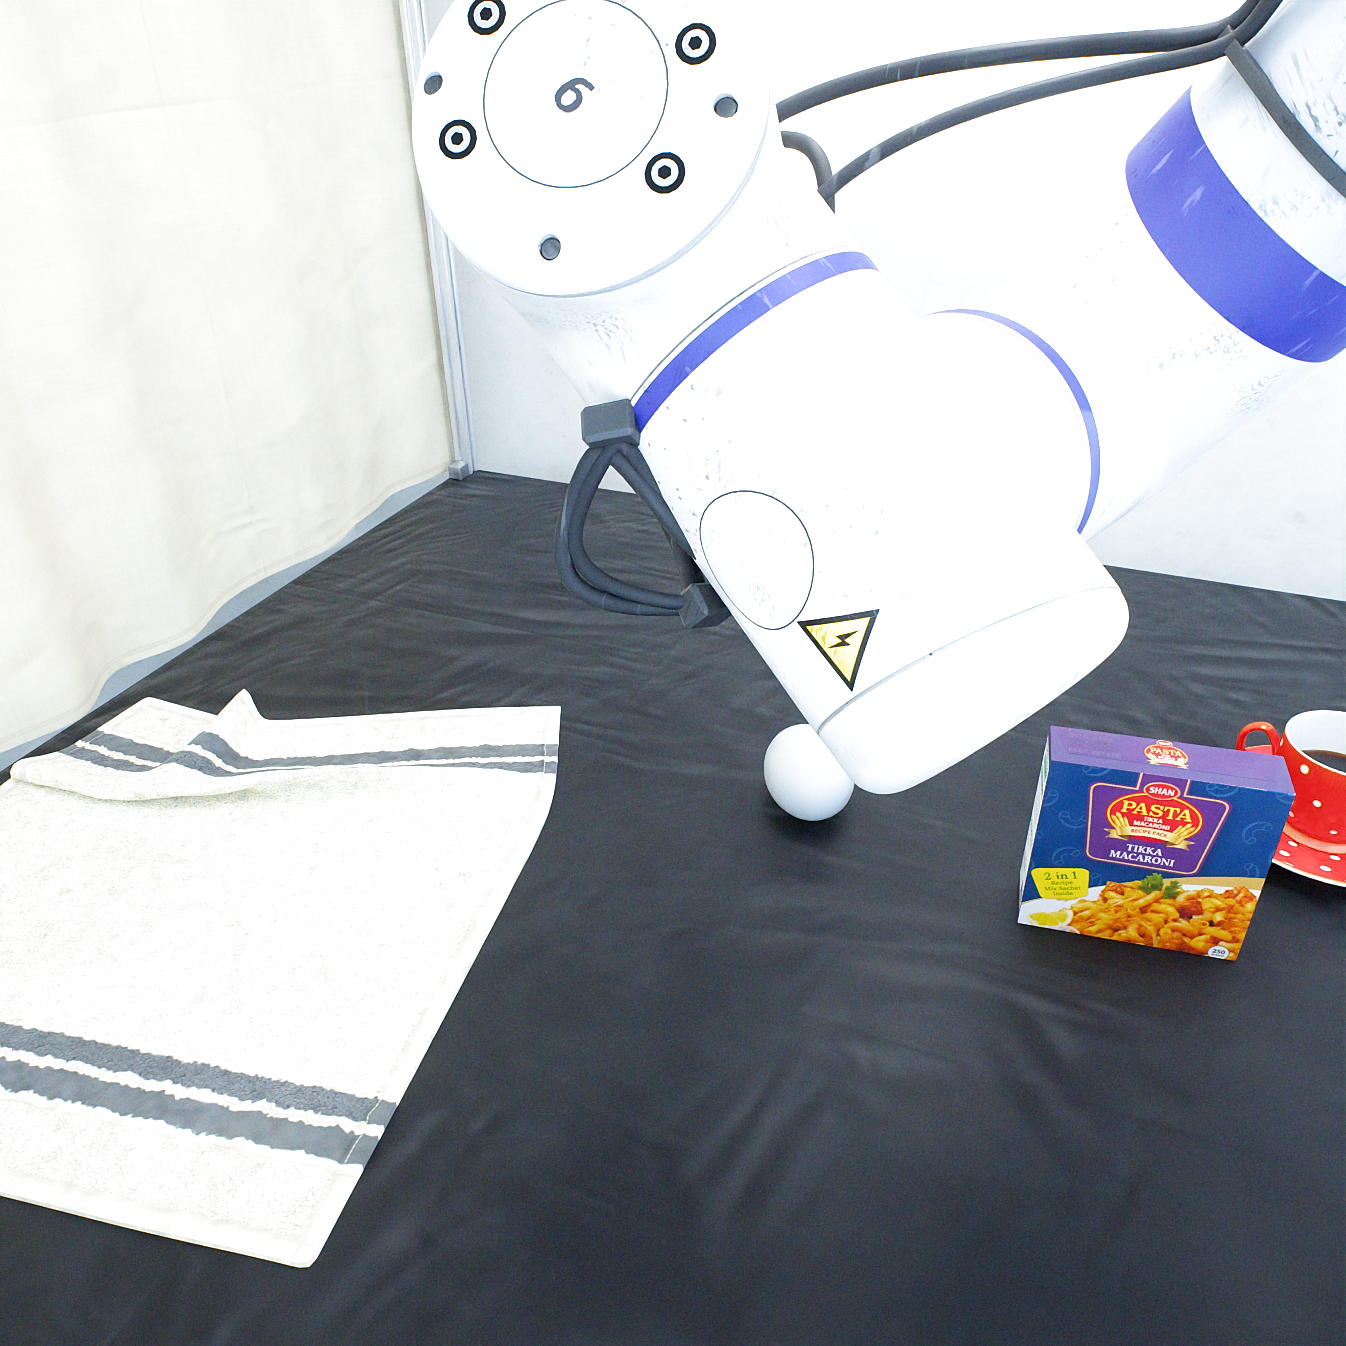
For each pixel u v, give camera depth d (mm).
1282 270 329
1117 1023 638
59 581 897
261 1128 583
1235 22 320
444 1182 560
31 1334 499
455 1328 499
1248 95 320
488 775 824
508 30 291
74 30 829
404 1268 522
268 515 1119
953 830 785
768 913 718
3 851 775
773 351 308
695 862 761
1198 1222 536
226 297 1007
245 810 810
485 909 719
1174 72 993
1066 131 1047
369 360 1234
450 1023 646
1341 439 1088
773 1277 516
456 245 304
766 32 1104
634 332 317
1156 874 659
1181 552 1202
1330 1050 620
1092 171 1056
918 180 1118
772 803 814
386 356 1254
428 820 797
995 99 350
